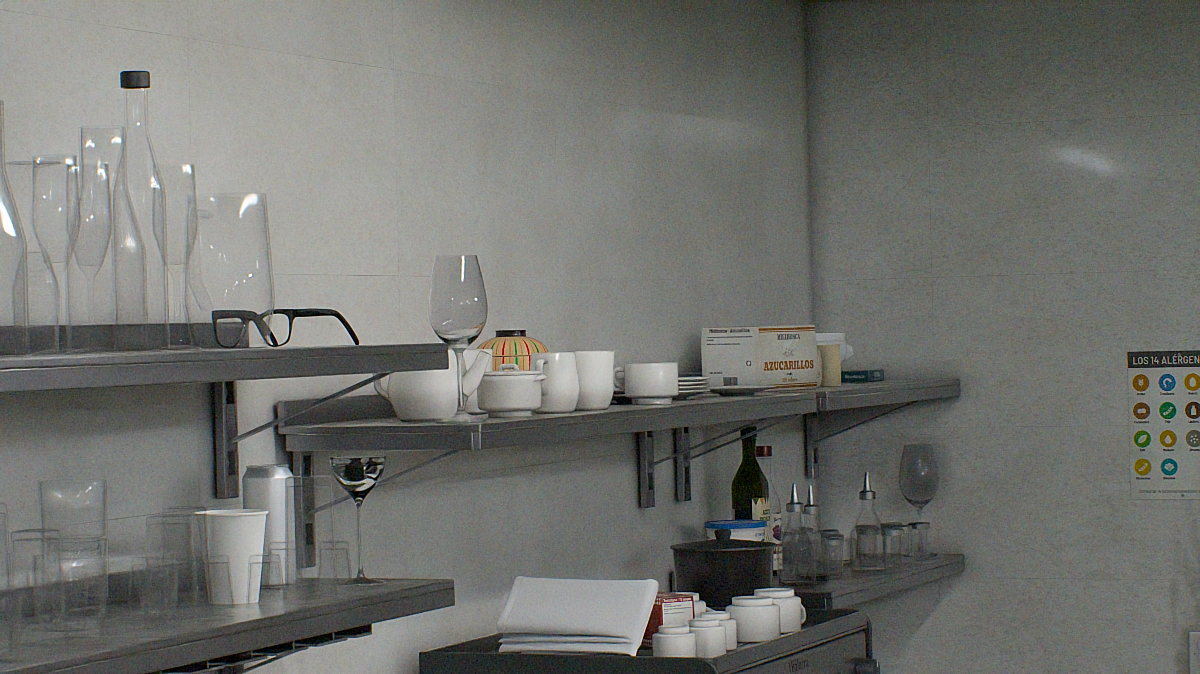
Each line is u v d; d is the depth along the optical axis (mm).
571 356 4395
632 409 4504
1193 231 5950
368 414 4348
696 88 5659
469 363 4420
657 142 5469
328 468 4269
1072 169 6043
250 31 4088
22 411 3560
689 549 5101
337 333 4303
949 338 6148
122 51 3783
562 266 5056
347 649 4310
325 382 4266
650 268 5424
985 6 6109
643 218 5398
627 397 4860
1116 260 6011
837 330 6242
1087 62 6029
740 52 5888
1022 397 6090
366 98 4403
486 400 4272
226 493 3961
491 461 4777
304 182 4221
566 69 5089
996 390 6111
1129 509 6007
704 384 5491
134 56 3810
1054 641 6071
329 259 4285
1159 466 5981
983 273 6118
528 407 4271
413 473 4519
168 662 3251
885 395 5664
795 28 6197
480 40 4773
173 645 3262
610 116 5265
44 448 3601
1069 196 6047
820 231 6254
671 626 4399
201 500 3940
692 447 5309
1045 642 6078
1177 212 5962
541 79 4992
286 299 4165
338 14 4327
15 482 3543
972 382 6130
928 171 6161
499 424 4056
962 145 6132
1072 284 6047
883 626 6211
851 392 5473
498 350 4563
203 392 3951
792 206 6155
